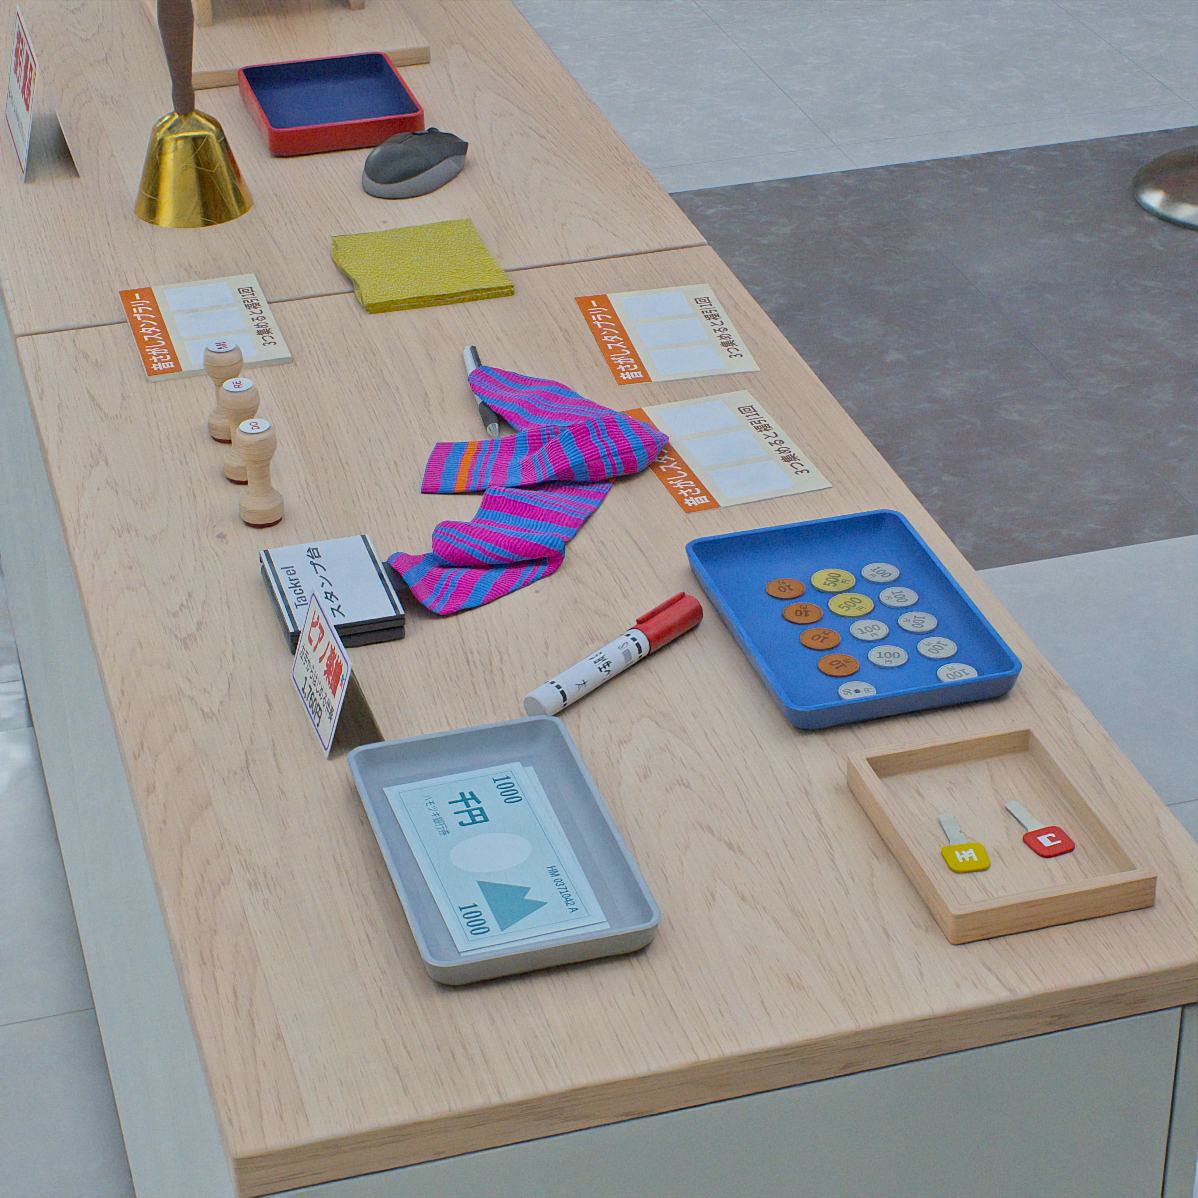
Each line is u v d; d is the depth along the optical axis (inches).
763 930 55.38
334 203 87.26
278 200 87.54
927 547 66.68
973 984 53.83
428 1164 51.43
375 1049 52.47
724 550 67.41
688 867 57.21
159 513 70.36
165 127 85.47
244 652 64.62
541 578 67.29
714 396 75.37
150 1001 66.45
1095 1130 55.88
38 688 104.03
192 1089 57.11
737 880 56.81
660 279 81.99
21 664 118.36
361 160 90.27
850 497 70.49
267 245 84.57
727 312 79.97
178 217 85.75
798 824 58.44
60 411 75.30
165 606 66.45
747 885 56.66
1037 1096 54.96
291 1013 53.41
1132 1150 56.46
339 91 95.20
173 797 59.65
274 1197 50.77
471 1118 51.16
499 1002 53.59
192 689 63.30
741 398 75.24
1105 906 55.45
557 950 53.93
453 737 60.22
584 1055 52.22
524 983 54.08
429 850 57.54
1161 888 56.35
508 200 87.24
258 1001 53.74
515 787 59.43
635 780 59.92
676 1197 53.56
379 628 64.63
